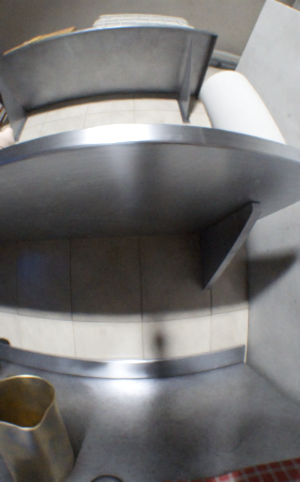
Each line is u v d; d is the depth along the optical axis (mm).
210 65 640
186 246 445
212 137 106
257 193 182
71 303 417
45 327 401
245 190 176
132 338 401
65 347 392
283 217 283
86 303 416
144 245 445
